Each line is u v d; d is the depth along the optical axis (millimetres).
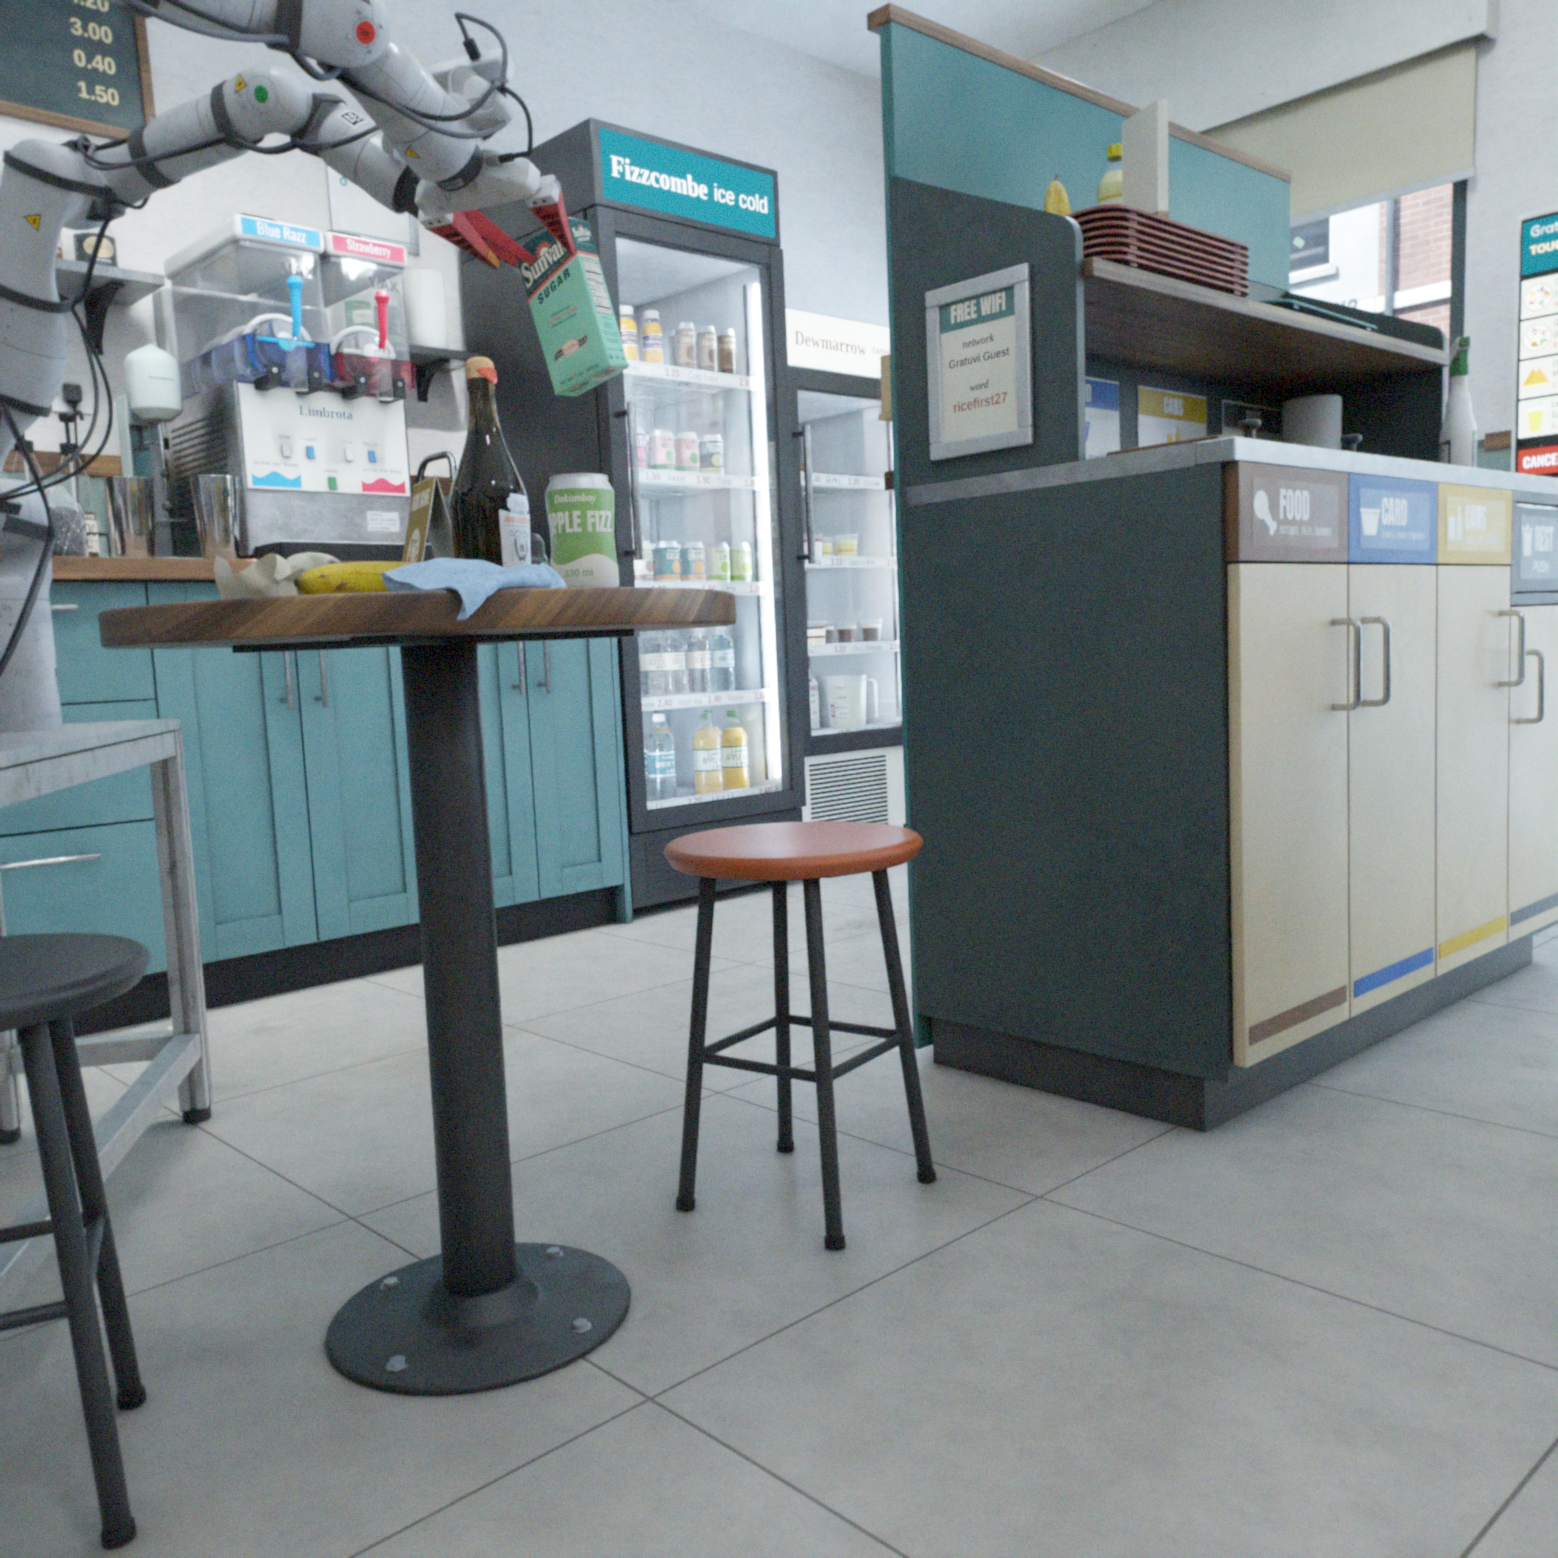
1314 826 1906
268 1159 1913
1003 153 2239
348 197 3562
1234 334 2281
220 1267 1579
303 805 2844
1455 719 2227
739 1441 1185
